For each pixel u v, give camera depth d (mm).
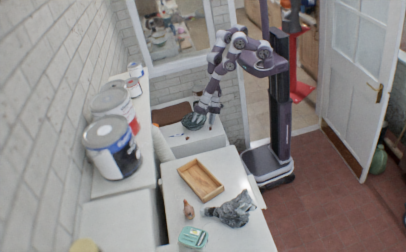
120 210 727
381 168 2412
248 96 3863
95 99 978
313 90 3729
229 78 2535
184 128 2191
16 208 458
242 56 1940
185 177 1734
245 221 1451
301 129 3182
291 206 2443
